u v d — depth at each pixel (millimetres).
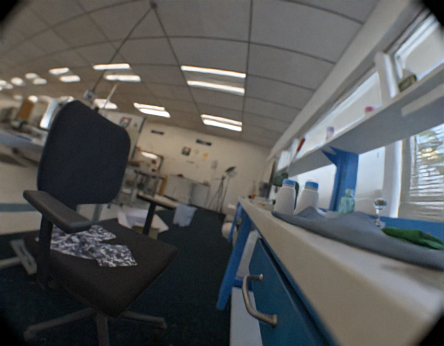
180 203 4997
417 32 469
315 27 1205
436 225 309
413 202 508
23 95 5614
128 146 779
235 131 4759
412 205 510
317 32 1251
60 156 418
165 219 2653
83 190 545
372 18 797
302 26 1252
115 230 637
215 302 913
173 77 2805
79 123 475
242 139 5266
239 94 2869
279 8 1143
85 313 402
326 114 1852
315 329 104
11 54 2095
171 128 5793
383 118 514
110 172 686
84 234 486
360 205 905
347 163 915
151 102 4160
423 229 358
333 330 53
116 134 689
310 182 373
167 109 4407
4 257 457
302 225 201
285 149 3527
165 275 1074
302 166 1613
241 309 646
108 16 1484
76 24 1570
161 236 1841
